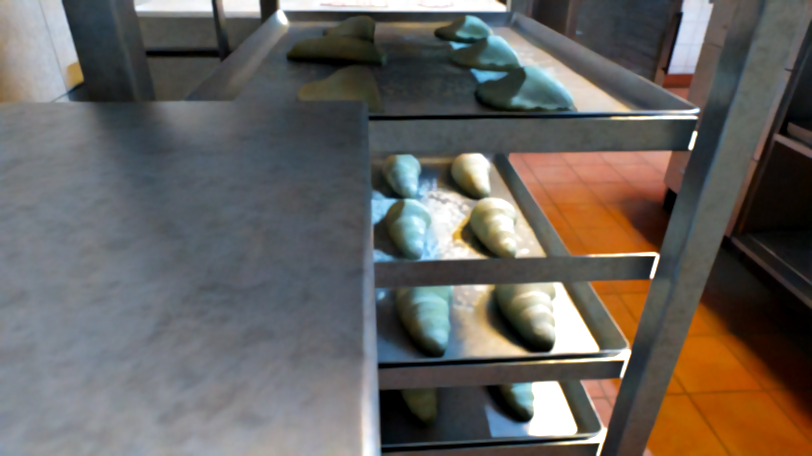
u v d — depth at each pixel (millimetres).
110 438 79
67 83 773
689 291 356
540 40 605
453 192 719
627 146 327
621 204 2140
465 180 714
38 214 140
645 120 319
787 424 1187
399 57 532
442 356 441
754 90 288
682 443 1139
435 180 752
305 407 85
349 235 132
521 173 2400
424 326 445
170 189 154
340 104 231
